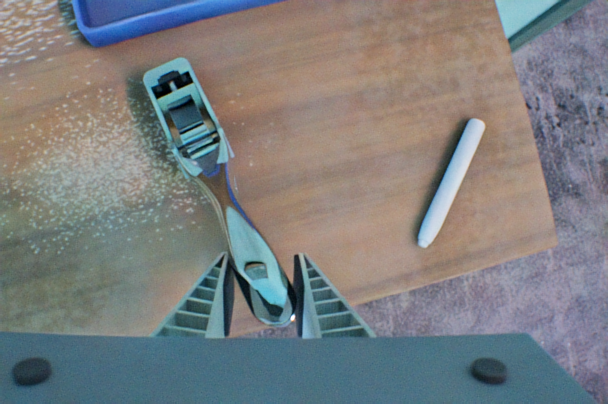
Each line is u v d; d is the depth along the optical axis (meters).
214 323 0.140
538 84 1.293
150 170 0.249
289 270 0.255
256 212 0.254
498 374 0.077
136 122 0.249
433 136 0.265
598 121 1.311
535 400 0.073
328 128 0.259
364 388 0.076
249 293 0.176
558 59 1.303
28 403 0.068
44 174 0.243
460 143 0.261
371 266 0.260
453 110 0.267
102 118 0.247
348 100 0.261
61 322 0.242
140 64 0.250
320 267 0.257
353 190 0.260
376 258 0.260
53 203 0.243
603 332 1.296
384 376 0.080
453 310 1.249
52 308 0.242
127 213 0.247
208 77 0.253
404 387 0.077
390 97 0.263
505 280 1.266
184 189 0.251
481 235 0.267
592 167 1.305
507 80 0.271
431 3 0.268
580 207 1.297
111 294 0.245
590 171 1.304
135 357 0.083
